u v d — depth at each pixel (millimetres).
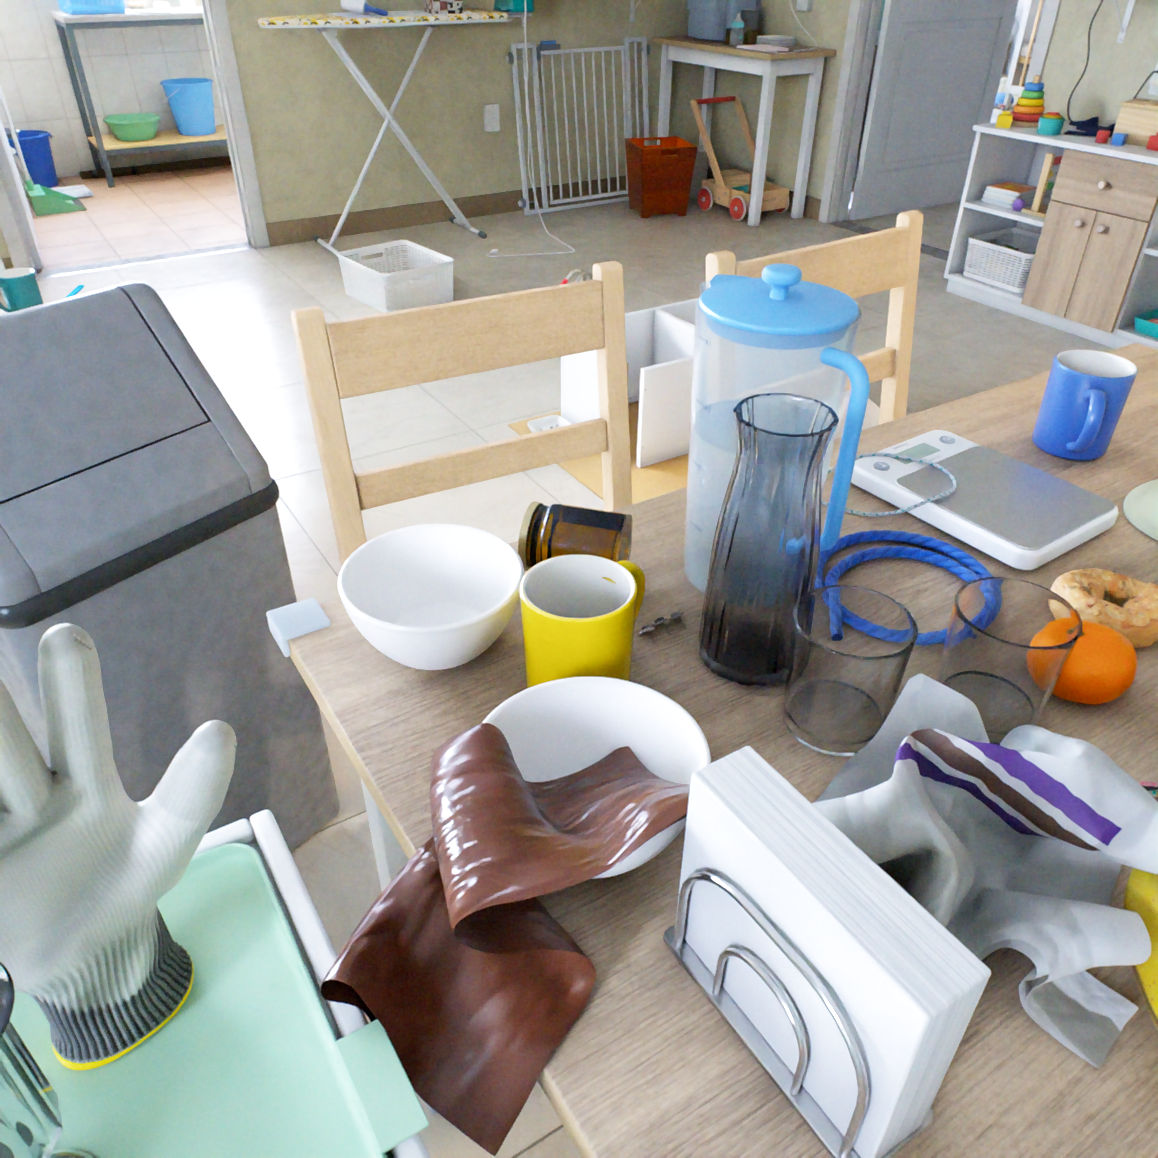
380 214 4465
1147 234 3055
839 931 384
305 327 1013
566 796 562
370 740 647
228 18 3749
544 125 4692
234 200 4983
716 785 445
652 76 4875
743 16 4465
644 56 4754
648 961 510
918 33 4317
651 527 879
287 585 1256
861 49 4241
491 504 2375
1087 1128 440
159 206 4867
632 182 4759
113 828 422
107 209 4809
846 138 4452
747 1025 476
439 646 655
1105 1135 438
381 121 4266
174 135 5405
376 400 2892
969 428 1059
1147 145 3062
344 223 4396
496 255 4178
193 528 1098
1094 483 955
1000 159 3568
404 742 646
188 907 534
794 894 404
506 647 731
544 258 4145
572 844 483
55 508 995
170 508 1070
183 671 1167
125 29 5221
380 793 608
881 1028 379
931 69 4467
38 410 1012
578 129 4801
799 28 4455
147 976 456
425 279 3526
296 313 1007
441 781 533
